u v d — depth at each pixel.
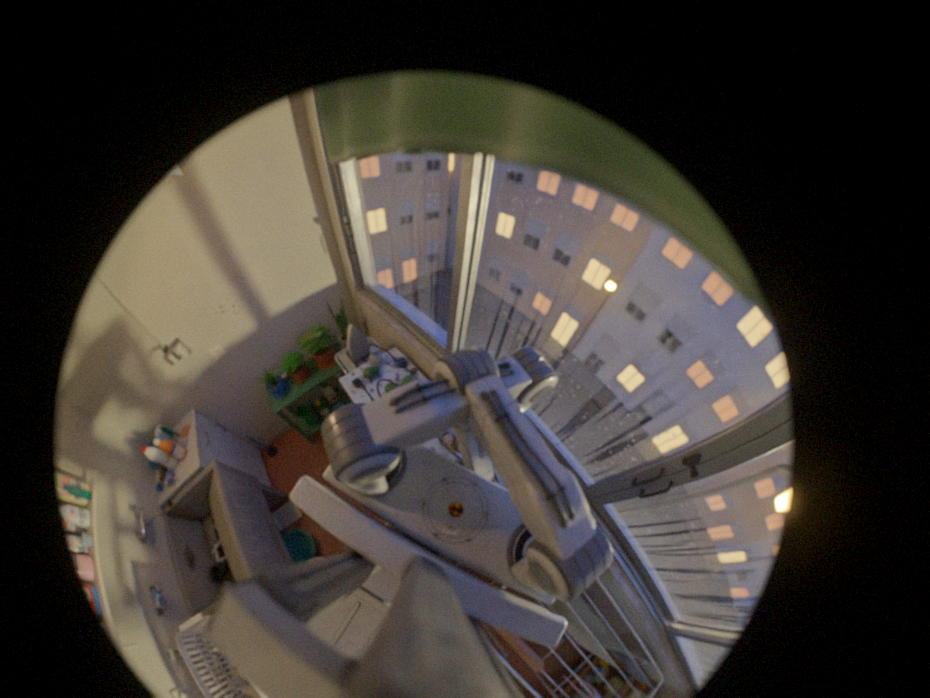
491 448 0.317
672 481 0.354
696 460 0.267
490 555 0.364
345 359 1.122
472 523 0.387
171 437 0.951
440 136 0.063
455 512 0.395
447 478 0.420
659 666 0.439
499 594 0.274
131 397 0.641
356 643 0.415
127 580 0.374
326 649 0.098
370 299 1.153
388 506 0.401
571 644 1.166
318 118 0.274
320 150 0.426
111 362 0.442
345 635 0.422
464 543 0.374
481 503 0.401
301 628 0.103
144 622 0.336
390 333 1.164
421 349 0.979
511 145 0.054
